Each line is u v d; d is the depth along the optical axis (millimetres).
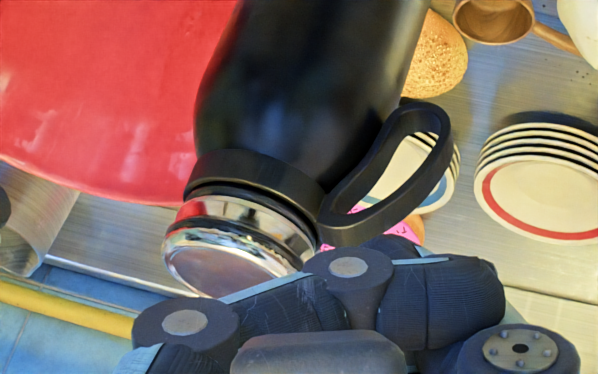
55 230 766
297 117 364
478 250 881
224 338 216
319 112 366
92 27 682
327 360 104
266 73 368
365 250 249
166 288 946
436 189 759
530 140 679
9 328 959
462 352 228
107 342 943
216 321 222
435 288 237
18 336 955
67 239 982
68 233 985
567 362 221
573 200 721
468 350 228
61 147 667
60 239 983
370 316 236
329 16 380
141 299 964
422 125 390
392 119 382
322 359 104
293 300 230
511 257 874
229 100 371
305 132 364
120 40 682
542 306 901
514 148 681
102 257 968
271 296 231
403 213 371
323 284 235
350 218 362
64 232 986
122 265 962
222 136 371
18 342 951
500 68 677
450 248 893
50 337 951
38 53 673
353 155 375
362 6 387
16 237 811
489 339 230
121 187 654
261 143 364
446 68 649
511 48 658
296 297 231
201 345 214
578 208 726
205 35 664
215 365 213
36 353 943
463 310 235
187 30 671
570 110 690
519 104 702
